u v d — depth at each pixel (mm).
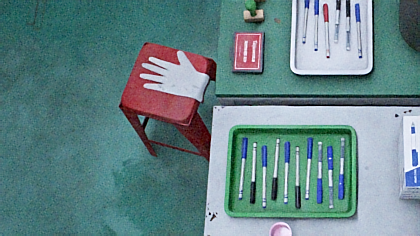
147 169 2087
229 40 1364
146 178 2078
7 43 2233
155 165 2091
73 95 2170
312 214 1212
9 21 2260
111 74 2192
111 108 2154
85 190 2068
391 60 1345
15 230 2031
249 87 1331
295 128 1266
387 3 1387
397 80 1331
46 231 2029
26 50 2224
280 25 1374
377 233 1234
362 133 1297
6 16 2266
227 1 1393
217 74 1341
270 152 1283
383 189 1261
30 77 2193
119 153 2105
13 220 2041
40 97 2170
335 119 1307
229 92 1328
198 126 1733
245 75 1339
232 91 1328
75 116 2147
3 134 2131
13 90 2179
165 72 1698
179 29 2242
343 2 1384
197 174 2080
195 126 1712
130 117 1741
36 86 2182
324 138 1290
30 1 2283
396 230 1235
